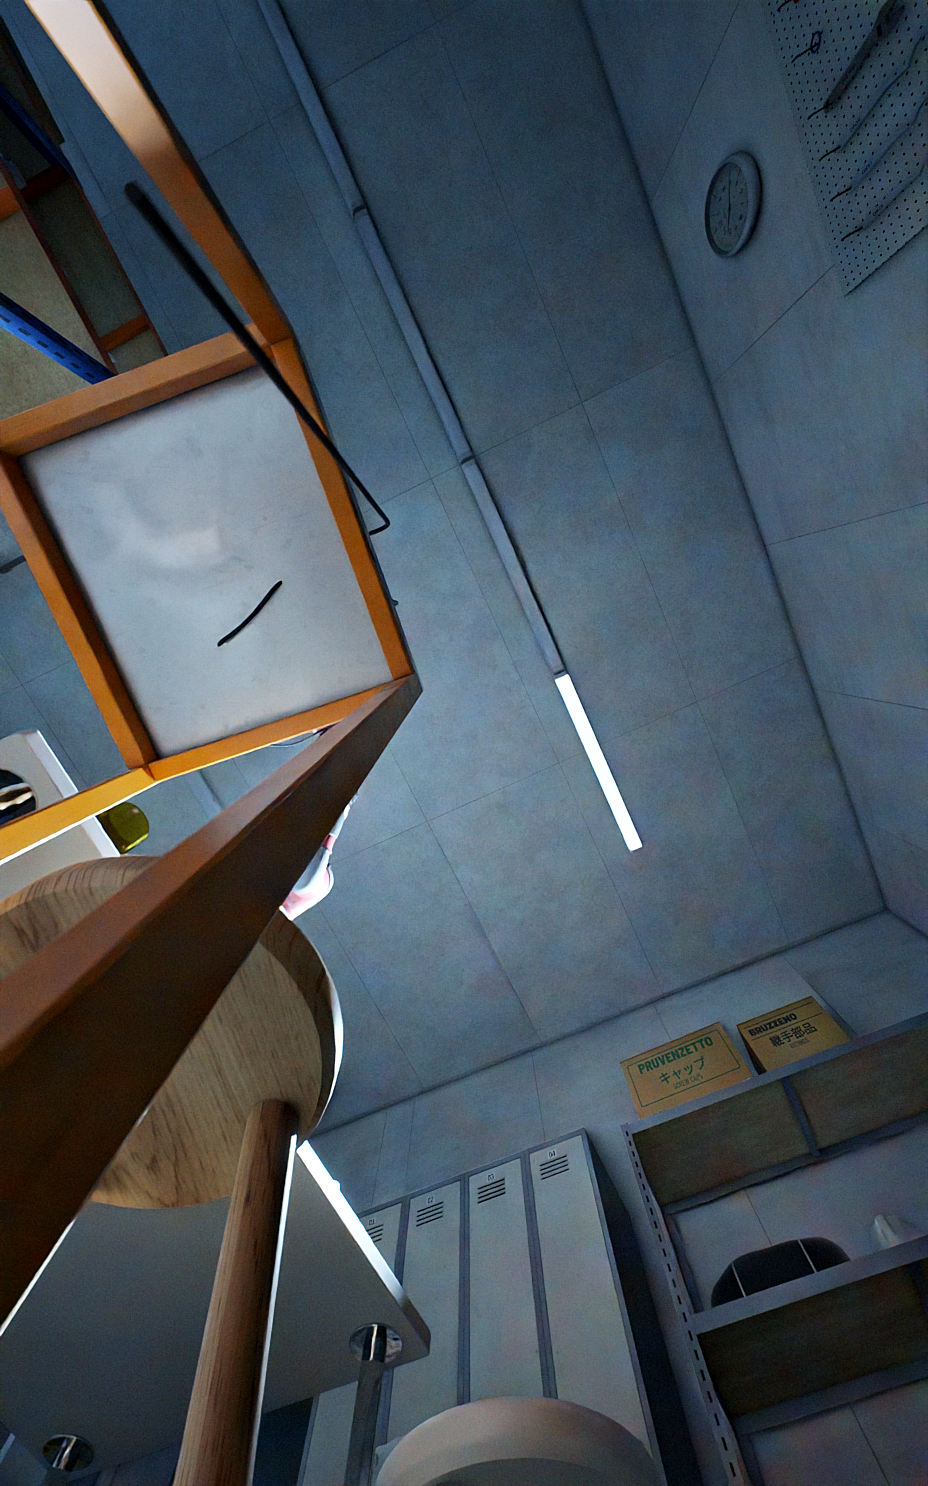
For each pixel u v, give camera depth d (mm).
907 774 2352
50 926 313
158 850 2940
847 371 1755
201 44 2202
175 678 546
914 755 2256
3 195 1042
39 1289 746
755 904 3018
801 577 2451
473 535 2603
